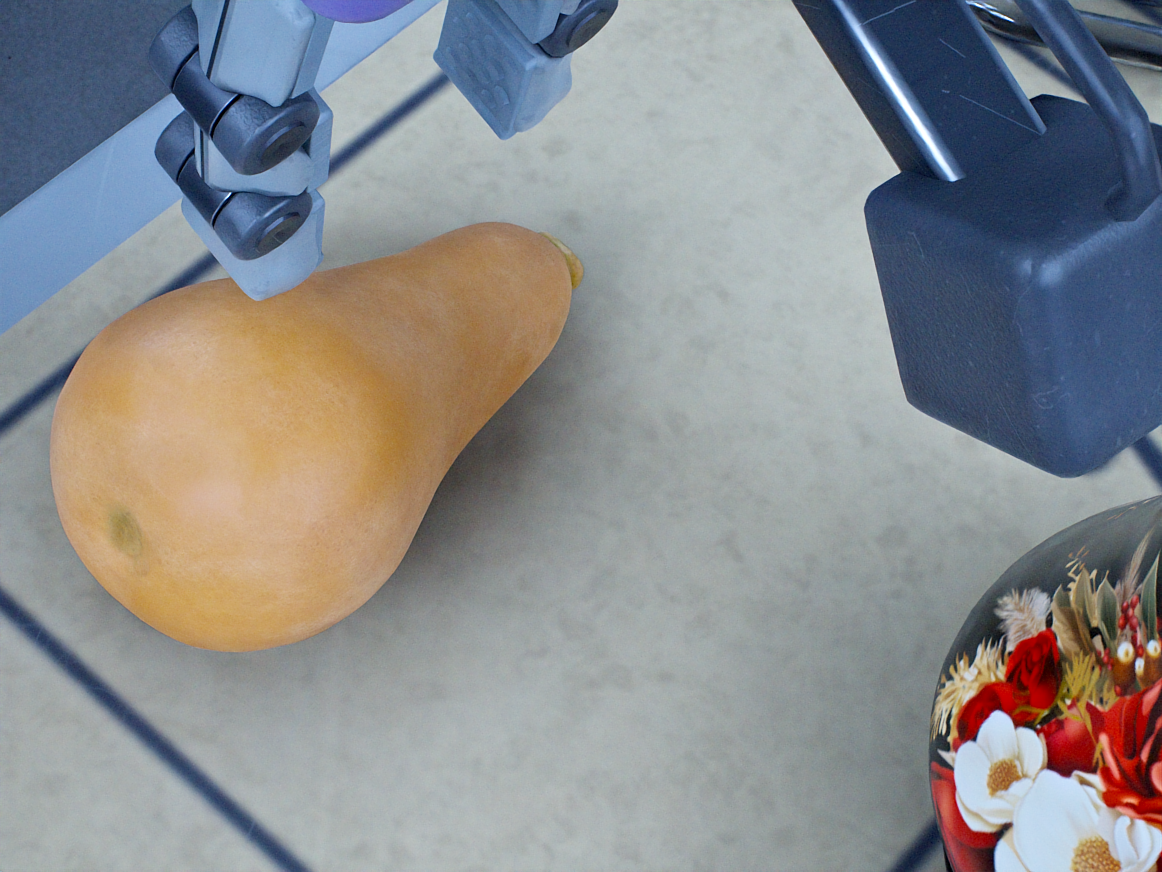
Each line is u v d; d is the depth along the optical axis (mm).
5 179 1608
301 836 417
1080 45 185
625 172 506
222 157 291
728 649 446
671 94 519
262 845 416
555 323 457
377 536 400
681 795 429
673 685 441
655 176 506
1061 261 190
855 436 476
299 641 438
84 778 419
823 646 449
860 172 513
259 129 276
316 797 422
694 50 527
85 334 470
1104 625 359
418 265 437
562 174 504
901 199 202
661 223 500
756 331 487
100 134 1637
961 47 204
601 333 483
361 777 425
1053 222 191
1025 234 191
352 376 398
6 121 1635
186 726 426
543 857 420
